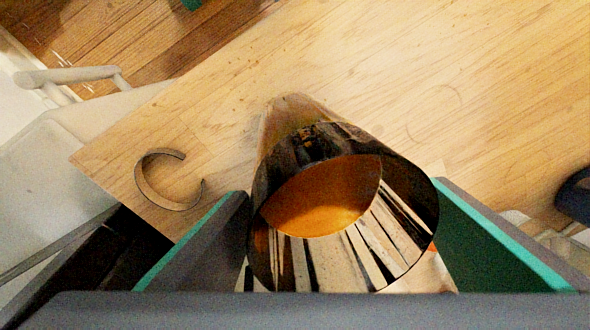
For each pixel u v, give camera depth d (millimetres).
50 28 826
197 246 62
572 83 224
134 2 830
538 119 238
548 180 282
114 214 220
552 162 269
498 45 196
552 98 229
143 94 396
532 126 240
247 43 166
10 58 782
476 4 178
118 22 848
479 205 63
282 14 162
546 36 199
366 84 193
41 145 225
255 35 165
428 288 348
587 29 202
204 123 187
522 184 278
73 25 832
